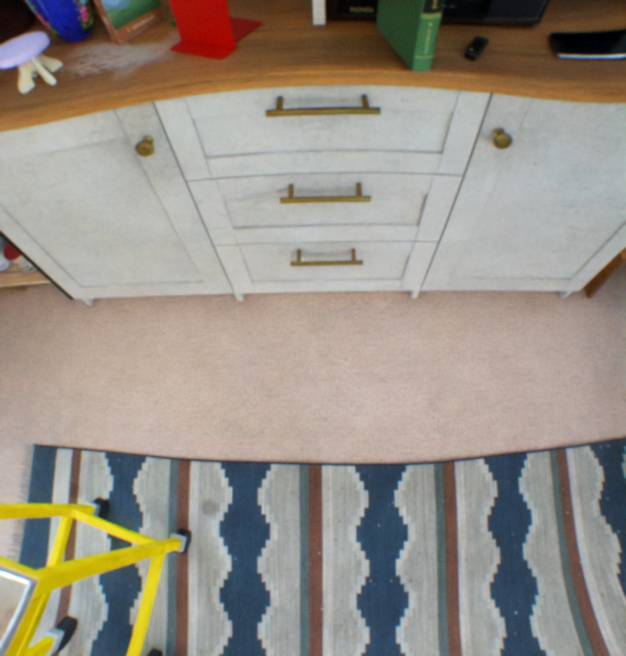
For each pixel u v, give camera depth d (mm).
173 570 960
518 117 573
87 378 1201
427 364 1160
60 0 556
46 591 424
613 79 495
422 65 494
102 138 628
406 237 920
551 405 1080
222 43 551
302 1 619
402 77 516
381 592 914
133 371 1203
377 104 582
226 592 934
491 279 1086
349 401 1132
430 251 969
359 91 560
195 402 1155
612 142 601
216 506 1031
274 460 1080
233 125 635
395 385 1142
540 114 560
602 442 1013
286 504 1026
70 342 1255
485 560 922
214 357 1207
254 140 668
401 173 728
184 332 1244
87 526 1012
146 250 986
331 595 920
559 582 879
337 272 1089
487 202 797
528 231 879
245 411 1138
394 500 1012
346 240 938
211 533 1001
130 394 1174
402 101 572
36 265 1101
